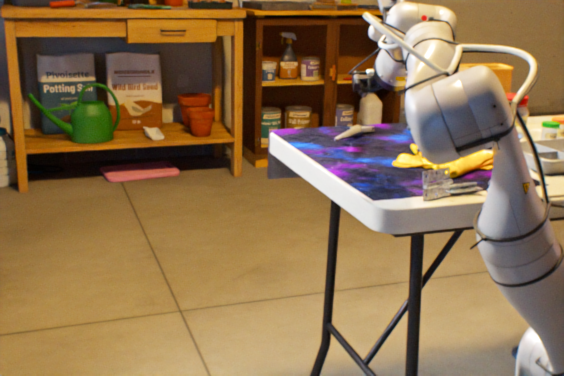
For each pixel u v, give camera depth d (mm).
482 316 2443
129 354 2159
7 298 2505
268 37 4272
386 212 1183
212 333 2291
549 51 5062
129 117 4042
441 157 807
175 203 3537
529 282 882
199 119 3894
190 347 2204
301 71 4213
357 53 4483
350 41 4446
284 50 4326
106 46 4104
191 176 3998
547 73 5108
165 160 4316
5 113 4031
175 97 4311
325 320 1802
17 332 2277
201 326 2334
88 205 3482
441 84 806
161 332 2291
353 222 3323
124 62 3954
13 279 2656
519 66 5018
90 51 4084
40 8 3481
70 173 4008
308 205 3548
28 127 4091
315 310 2458
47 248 2949
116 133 3986
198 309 2448
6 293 2543
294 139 1638
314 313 2437
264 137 4221
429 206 1196
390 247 3032
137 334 2276
